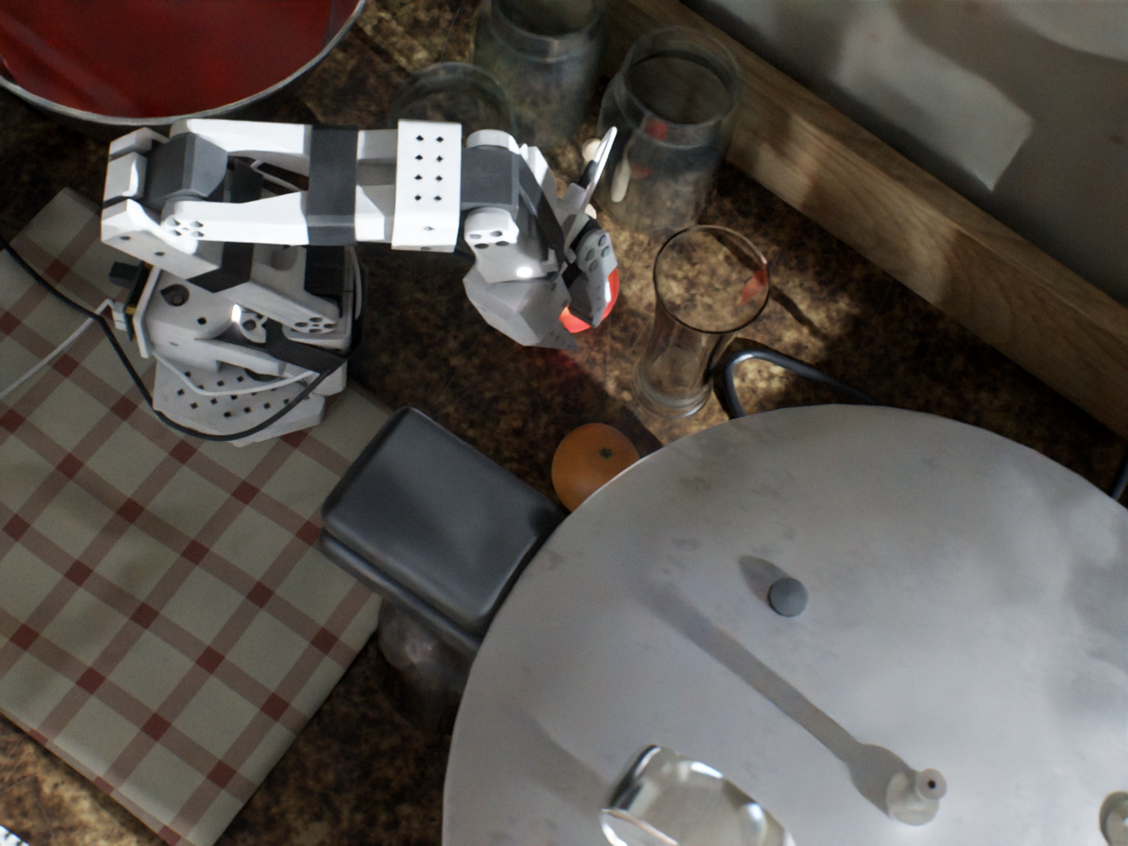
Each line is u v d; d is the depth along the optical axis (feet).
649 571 2.467
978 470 2.602
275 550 3.413
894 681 2.387
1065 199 3.475
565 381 3.632
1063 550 2.543
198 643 3.324
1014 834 2.318
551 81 3.928
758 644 2.401
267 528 3.430
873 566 2.468
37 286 3.586
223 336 3.360
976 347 3.763
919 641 2.420
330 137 2.910
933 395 3.705
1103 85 3.190
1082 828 2.339
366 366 3.601
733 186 3.864
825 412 2.647
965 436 2.648
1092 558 2.549
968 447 2.632
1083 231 3.510
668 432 3.609
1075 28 3.133
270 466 3.483
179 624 3.336
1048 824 2.332
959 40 3.340
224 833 3.197
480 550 2.504
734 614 2.419
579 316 3.374
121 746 3.229
